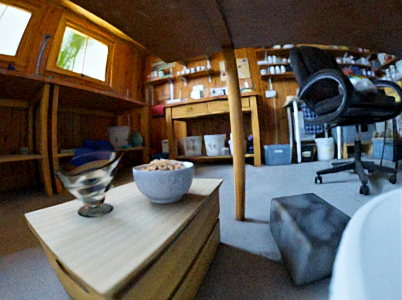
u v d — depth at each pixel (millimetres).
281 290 220
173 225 208
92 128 1872
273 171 1437
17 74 570
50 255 160
